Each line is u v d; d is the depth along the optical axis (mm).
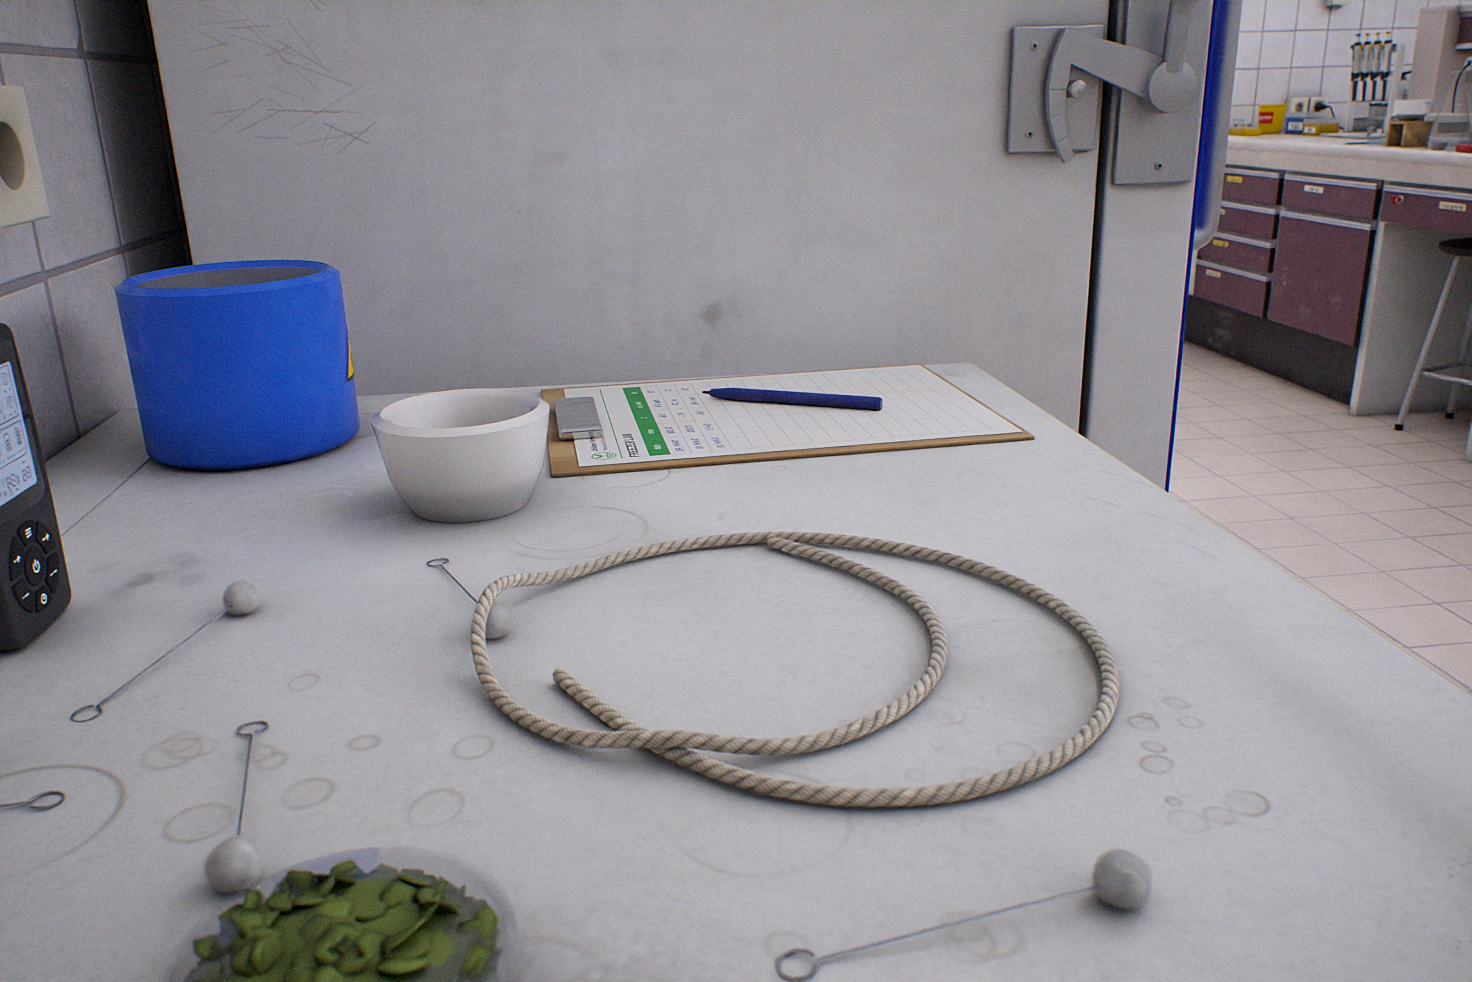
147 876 360
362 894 323
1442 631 2482
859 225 1004
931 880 348
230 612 540
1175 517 633
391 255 962
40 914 344
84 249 885
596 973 315
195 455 748
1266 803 380
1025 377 1067
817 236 1002
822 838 369
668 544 598
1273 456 3661
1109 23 994
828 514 651
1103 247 1038
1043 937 324
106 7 958
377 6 902
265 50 902
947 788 383
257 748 430
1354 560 2858
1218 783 393
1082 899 339
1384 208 3821
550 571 559
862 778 401
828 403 852
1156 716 435
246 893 323
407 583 574
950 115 984
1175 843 362
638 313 1003
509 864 361
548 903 343
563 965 318
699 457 749
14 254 776
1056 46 961
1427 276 3939
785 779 390
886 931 328
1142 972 310
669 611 535
